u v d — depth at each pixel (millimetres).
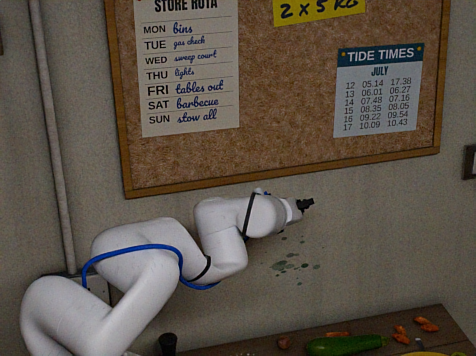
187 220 1839
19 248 1768
